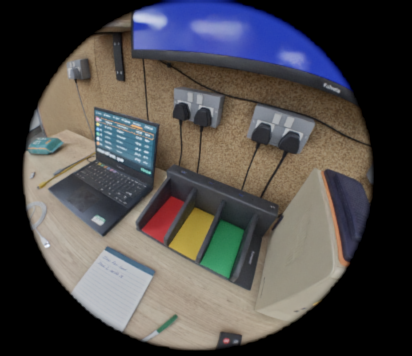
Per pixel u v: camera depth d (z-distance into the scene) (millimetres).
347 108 301
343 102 299
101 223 411
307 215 266
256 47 259
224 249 397
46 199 462
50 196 475
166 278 342
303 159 418
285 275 248
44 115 1060
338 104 308
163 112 545
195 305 304
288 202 515
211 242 409
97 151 613
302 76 251
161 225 433
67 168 597
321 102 326
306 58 231
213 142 521
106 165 611
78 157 663
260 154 470
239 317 290
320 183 261
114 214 440
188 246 394
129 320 264
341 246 157
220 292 329
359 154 335
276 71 266
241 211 417
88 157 664
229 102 427
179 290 325
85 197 473
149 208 420
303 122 335
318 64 227
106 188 517
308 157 408
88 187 508
